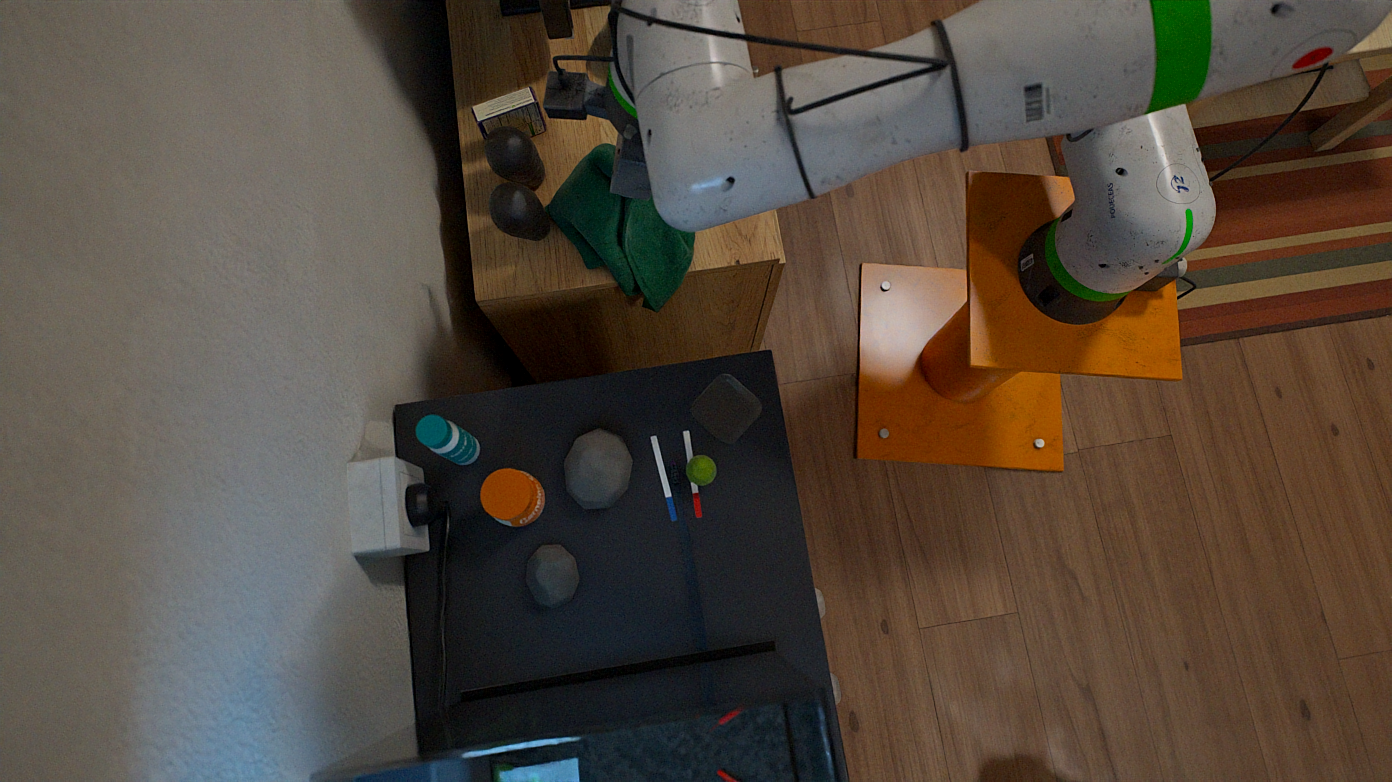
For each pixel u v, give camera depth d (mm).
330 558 643
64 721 354
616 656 784
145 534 426
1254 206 1685
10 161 371
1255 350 1620
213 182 548
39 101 395
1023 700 1468
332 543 651
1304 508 1552
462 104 1137
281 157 662
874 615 1497
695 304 1218
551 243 1093
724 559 806
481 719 575
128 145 460
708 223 672
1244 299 1639
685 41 635
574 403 839
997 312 1110
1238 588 1517
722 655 766
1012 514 1541
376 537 689
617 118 792
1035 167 1701
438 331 1070
